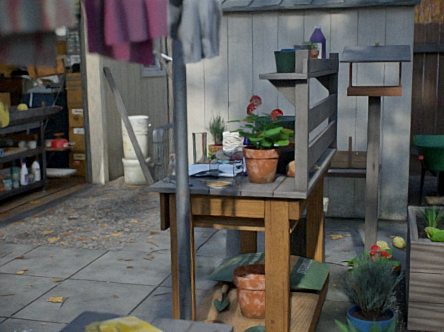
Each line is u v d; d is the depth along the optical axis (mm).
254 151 2381
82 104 6928
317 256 3496
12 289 3785
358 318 2864
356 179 5301
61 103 7406
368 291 2780
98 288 3778
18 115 6087
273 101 5371
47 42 911
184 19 1418
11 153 6049
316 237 3479
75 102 7331
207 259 4299
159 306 3483
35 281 3918
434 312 3082
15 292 3734
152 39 1290
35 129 7360
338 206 5381
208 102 5525
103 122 6943
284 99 5344
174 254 2455
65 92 7487
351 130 5241
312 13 5160
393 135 5159
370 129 3641
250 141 2448
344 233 4889
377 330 2556
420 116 7149
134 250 4532
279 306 2377
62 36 9173
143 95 8072
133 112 7780
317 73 2455
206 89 5509
